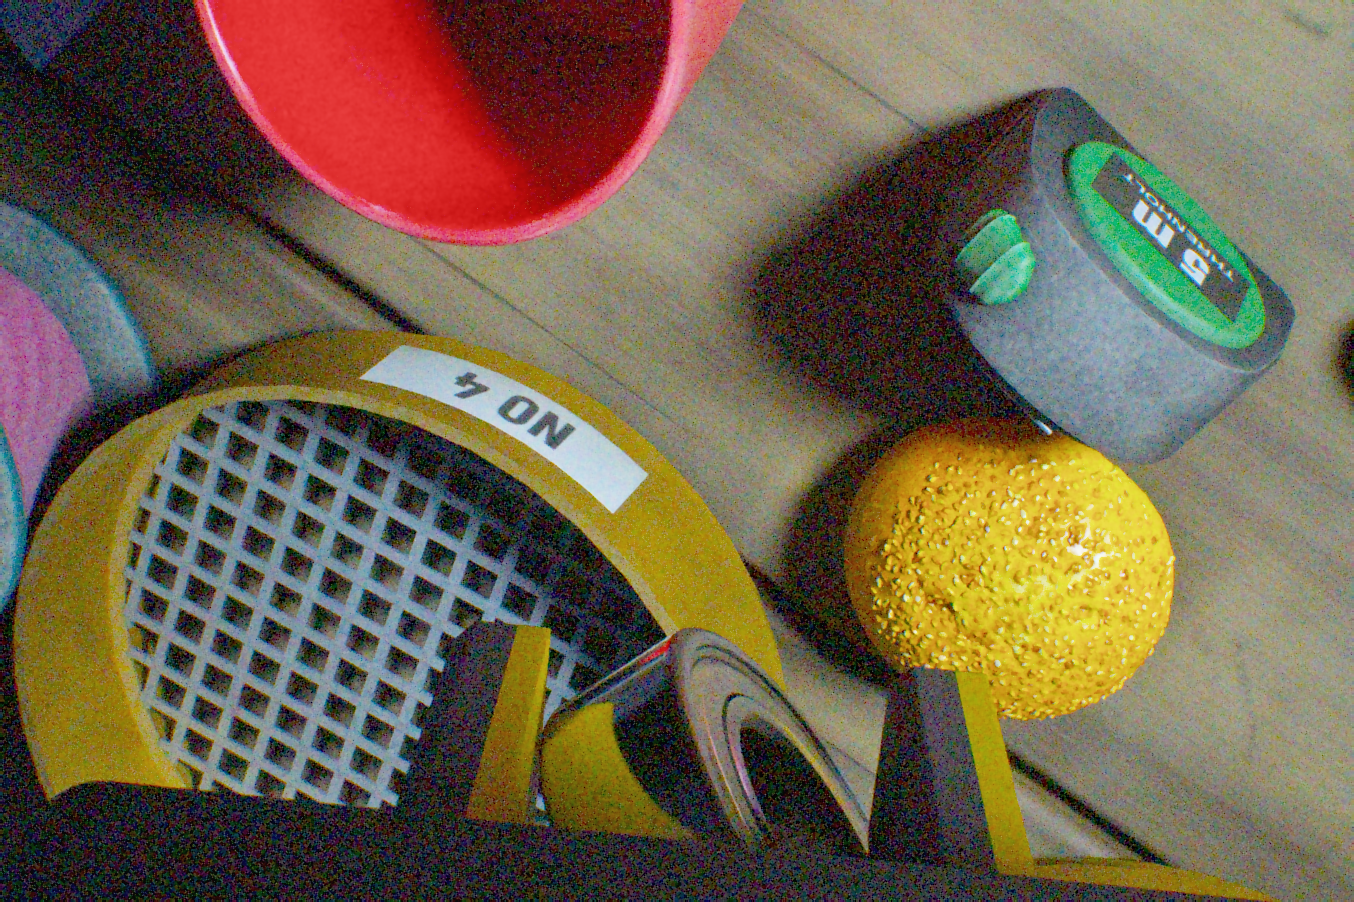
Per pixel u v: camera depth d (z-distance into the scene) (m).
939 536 0.521
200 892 0.147
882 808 0.215
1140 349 0.453
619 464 0.556
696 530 0.562
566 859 0.155
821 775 0.233
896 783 0.205
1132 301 0.449
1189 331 0.455
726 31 0.484
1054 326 0.455
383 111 0.489
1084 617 0.516
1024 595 0.516
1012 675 0.526
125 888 0.147
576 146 0.482
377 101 0.490
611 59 0.525
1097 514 0.514
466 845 0.155
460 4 0.525
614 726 0.210
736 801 0.204
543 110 0.505
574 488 0.540
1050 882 0.158
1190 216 0.488
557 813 0.207
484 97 0.507
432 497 0.595
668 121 0.443
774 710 0.232
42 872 0.148
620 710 0.211
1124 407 0.461
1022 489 0.516
